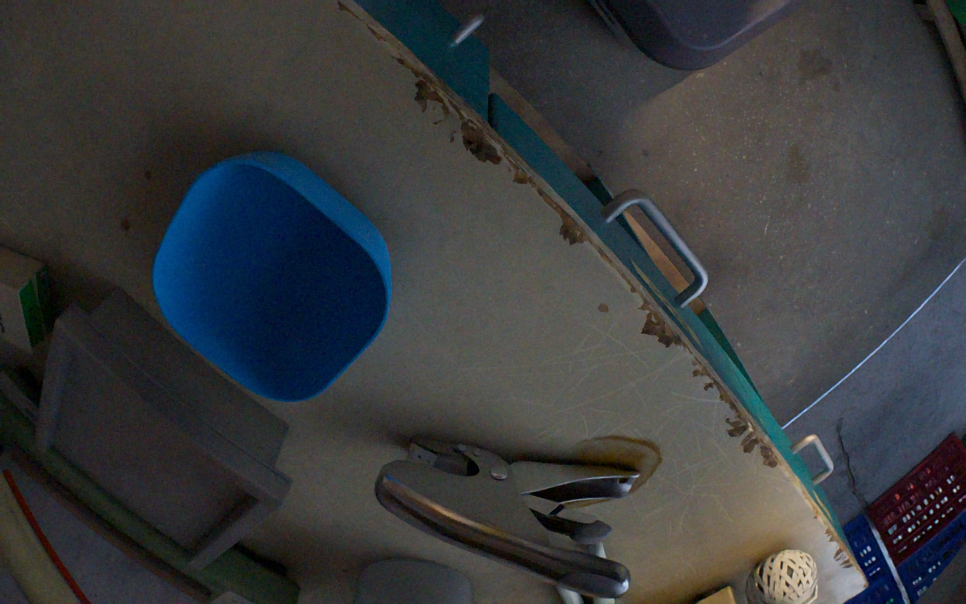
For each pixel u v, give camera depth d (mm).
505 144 231
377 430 295
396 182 221
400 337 262
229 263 232
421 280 246
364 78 198
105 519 291
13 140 191
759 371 1378
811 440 493
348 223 187
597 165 1083
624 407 288
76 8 161
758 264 1203
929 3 738
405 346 265
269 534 358
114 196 217
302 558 375
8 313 212
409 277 245
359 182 221
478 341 263
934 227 1133
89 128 196
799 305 1266
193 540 306
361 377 275
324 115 205
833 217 1133
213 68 190
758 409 435
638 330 261
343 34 188
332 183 221
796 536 382
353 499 329
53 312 250
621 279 247
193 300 220
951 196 1078
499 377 275
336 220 182
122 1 166
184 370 253
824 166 1065
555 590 397
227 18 179
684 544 368
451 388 279
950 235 1144
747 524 361
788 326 1300
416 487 256
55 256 232
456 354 267
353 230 187
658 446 305
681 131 1041
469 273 244
